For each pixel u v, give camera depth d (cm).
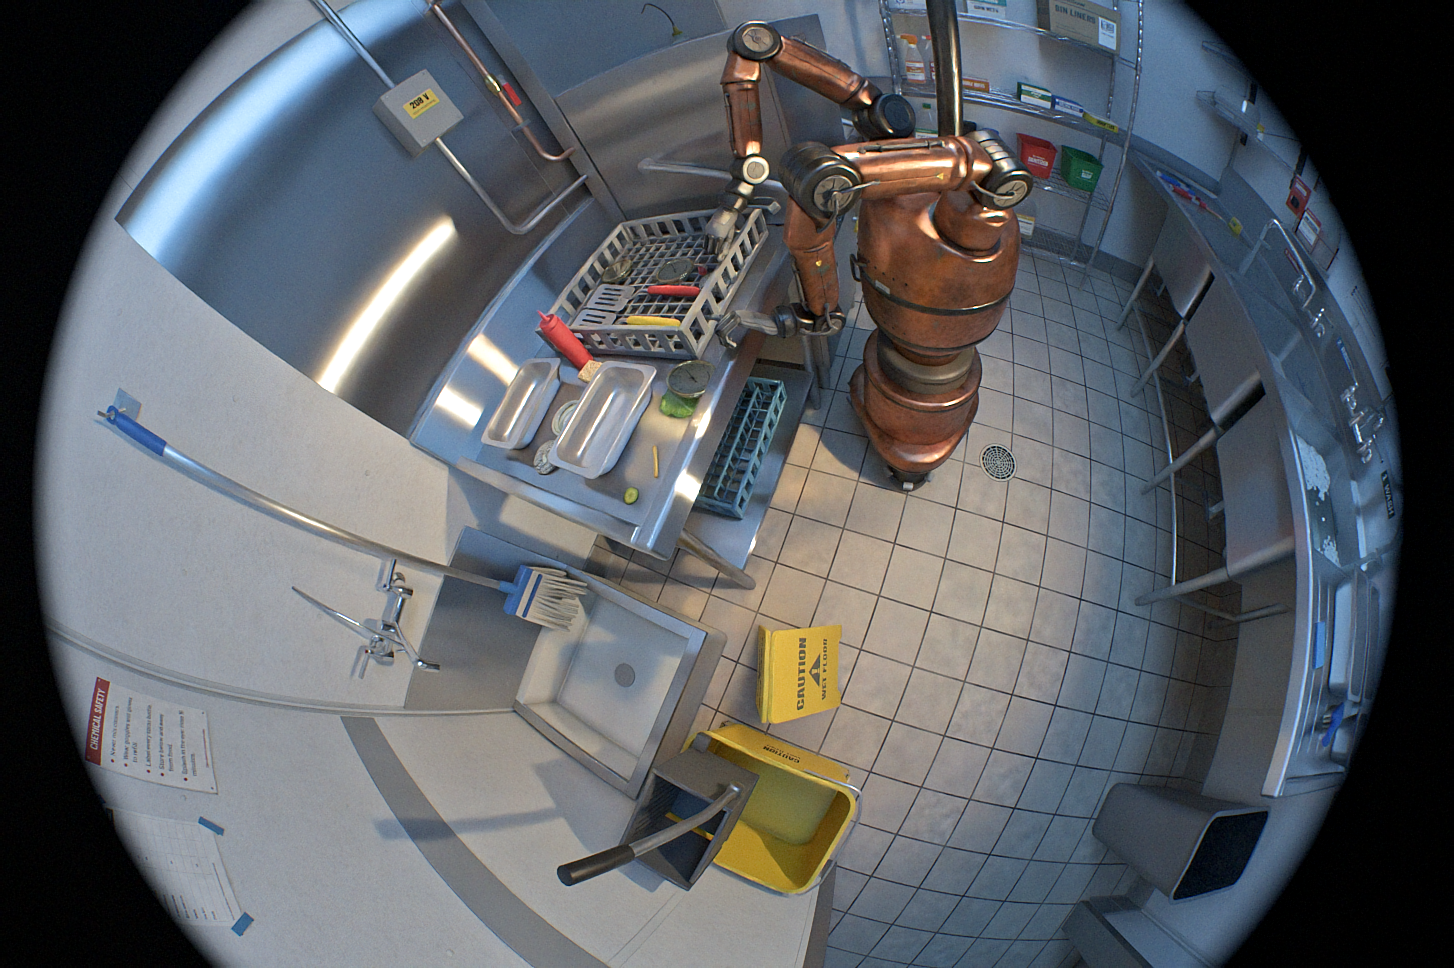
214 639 32.4
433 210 61.7
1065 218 128.0
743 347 72.9
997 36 54.1
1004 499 126.8
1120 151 65.9
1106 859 54.1
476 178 66.9
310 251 39.6
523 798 83.2
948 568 126.5
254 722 35.8
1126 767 69.2
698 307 74.9
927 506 136.8
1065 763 83.1
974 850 83.0
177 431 22.4
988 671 108.5
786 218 46.9
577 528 149.4
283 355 43.3
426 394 80.7
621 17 58.1
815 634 105.0
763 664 83.5
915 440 118.1
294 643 54.6
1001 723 99.8
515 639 128.3
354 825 37.1
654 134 73.2
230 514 38.0
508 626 124.2
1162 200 68.0
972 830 87.1
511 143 69.1
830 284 57.6
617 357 90.8
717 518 131.9
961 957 59.3
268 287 34.0
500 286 89.1
